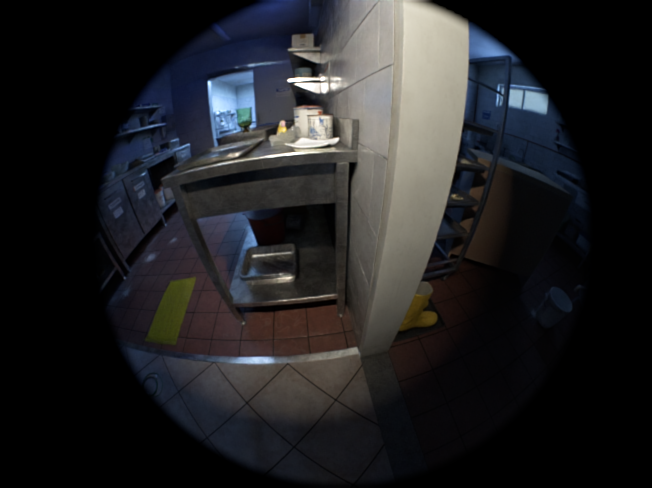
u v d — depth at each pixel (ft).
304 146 1.894
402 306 2.102
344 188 2.111
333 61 2.536
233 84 16.409
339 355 2.912
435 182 1.251
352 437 1.780
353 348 3.024
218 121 14.695
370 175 1.635
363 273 2.228
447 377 2.432
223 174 1.720
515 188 2.988
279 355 2.846
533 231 3.122
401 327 3.070
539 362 2.114
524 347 2.509
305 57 4.239
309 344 3.069
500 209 3.384
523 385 1.882
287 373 2.593
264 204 2.167
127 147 4.640
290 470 1.287
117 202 3.357
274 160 1.775
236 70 7.524
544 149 6.023
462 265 4.709
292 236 4.480
